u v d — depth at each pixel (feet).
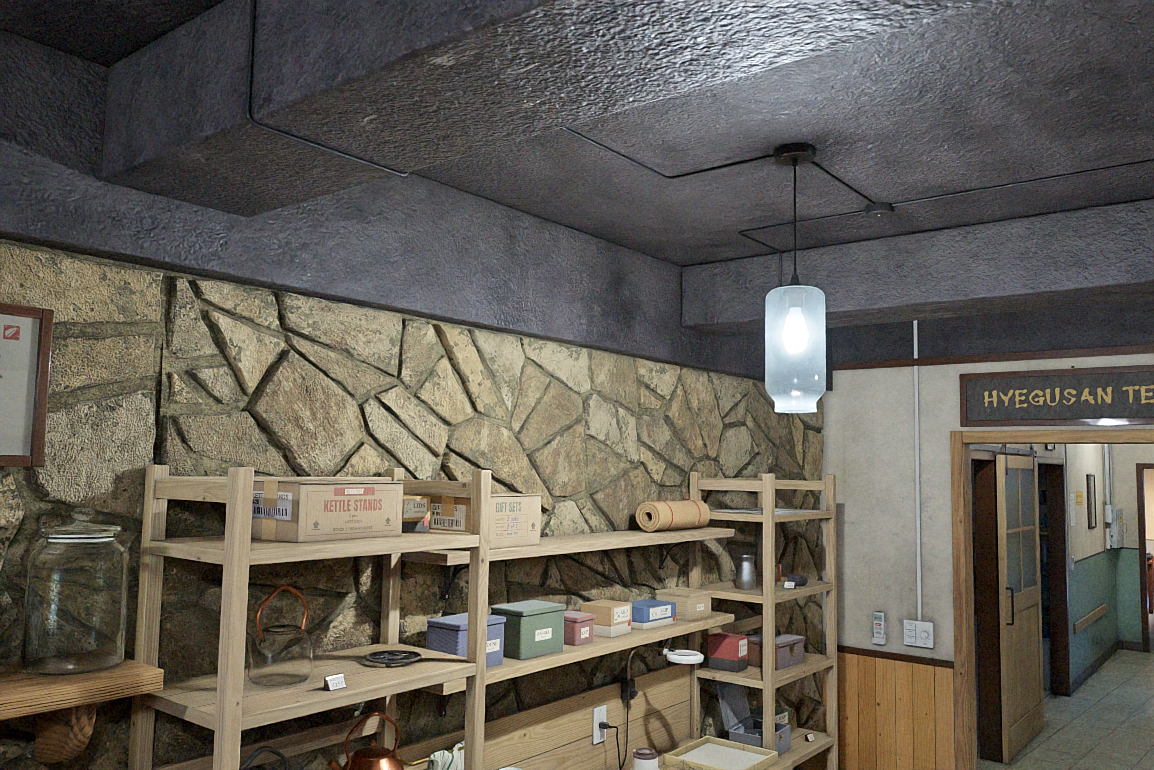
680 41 3.911
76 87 5.960
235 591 5.553
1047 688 26.388
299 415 7.386
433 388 8.640
